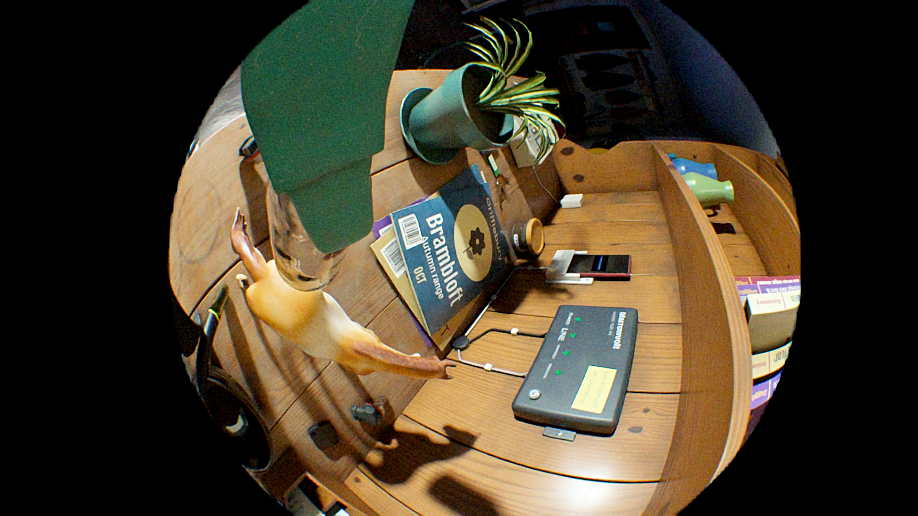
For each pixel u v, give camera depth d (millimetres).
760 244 302
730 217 475
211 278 138
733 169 412
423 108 324
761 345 93
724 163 476
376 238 327
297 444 193
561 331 362
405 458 272
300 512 86
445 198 415
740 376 78
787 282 104
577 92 3162
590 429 235
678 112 2603
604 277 487
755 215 317
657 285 410
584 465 208
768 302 89
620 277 469
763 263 286
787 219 142
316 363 247
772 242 232
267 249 203
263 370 185
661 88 2528
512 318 475
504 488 211
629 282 448
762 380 73
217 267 146
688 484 62
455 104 279
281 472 135
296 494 121
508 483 216
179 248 86
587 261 521
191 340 64
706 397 124
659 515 61
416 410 348
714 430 78
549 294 500
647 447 191
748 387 66
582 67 2953
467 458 260
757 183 270
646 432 209
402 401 354
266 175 192
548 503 177
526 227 598
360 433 282
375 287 328
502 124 387
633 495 142
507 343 425
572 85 3036
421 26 1334
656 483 139
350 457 256
